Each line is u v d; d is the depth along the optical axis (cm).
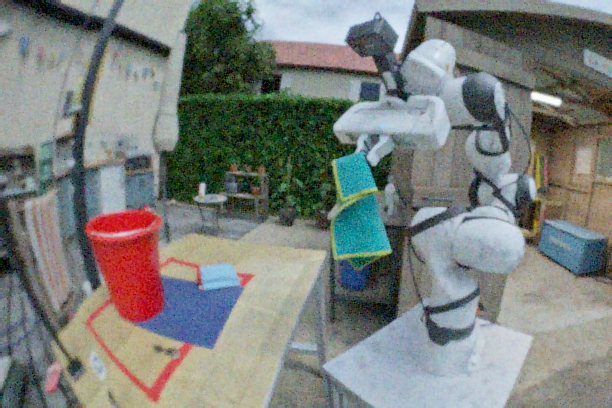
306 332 149.9
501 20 137.9
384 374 50.3
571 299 214.3
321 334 110.1
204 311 51.8
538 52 143.7
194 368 32.7
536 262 312.8
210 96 384.2
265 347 47.2
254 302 63.1
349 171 35.3
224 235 283.5
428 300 86.1
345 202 34.6
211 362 36.7
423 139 34.7
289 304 66.4
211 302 56.5
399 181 245.1
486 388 46.9
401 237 196.9
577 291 230.1
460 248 48.7
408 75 39.0
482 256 46.1
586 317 180.6
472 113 46.3
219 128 401.3
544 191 356.1
